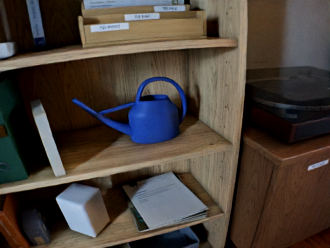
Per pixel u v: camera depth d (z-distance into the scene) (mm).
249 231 718
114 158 593
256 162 618
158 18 495
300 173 580
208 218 757
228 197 727
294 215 682
